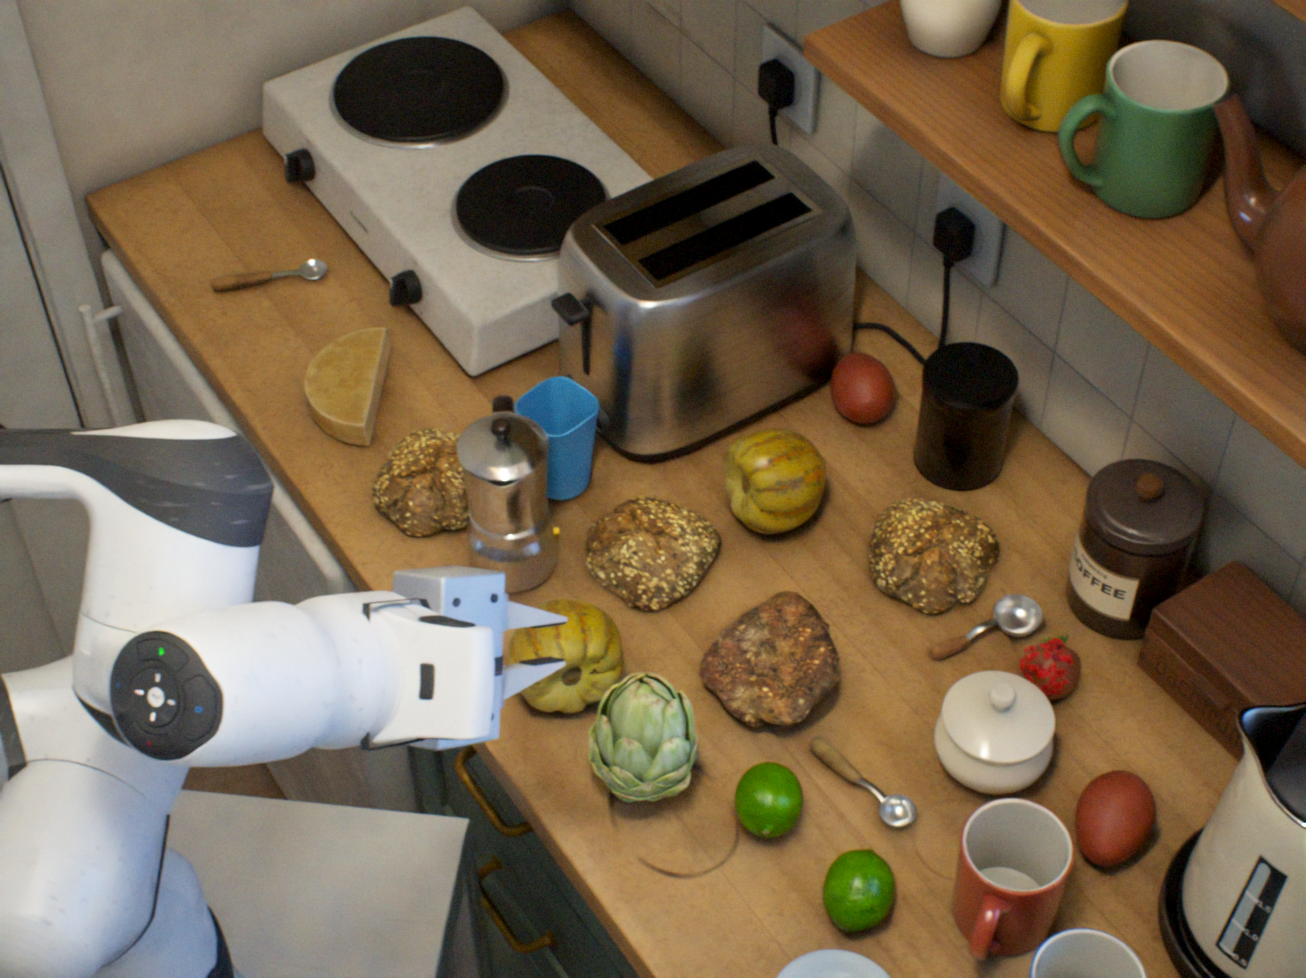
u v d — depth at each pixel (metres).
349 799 2.202
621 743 1.491
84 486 1.107
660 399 1.764
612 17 2.242
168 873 1.408
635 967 1.510
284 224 2.067
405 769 2.077
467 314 1.861
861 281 1.993
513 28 2.306
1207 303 1.316
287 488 1.852
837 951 1.469
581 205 1.948
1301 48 1.381
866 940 1.491
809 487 1.710
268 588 2.088
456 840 1.699
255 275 1.993
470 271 1.899
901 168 1.863
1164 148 1.325
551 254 1.909
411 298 1.921
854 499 1.794
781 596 1.645
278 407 1.884
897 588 1.702
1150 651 1.636
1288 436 1.240
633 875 1.532
